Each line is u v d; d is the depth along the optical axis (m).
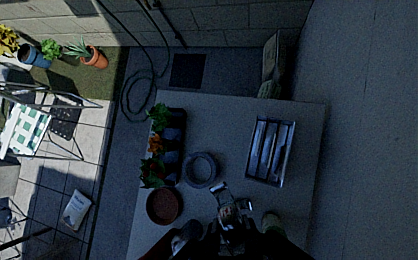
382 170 0.238
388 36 0.267
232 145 0.472
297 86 0.887
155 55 1.526
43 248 1.454
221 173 0.473
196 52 1.419
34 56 1.723
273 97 1.011
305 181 0.416
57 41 1.766
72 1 1.126
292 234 0.414
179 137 0.513
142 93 1.529
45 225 1.712
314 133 0.420
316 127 0.420
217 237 0.170
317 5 0.742
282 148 0.373
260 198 0.441
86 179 1.619
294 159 0.427
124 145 1.533
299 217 0.413
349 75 0.373
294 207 0.418
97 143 1.620
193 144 0.503
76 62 1.749
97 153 1.610
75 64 1.759
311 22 0.818
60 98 1.806
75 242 1.549
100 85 1.671
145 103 1.494
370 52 0.304
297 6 0.880
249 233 0.157
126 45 1.605
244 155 0.461
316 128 0.420
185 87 1.416
